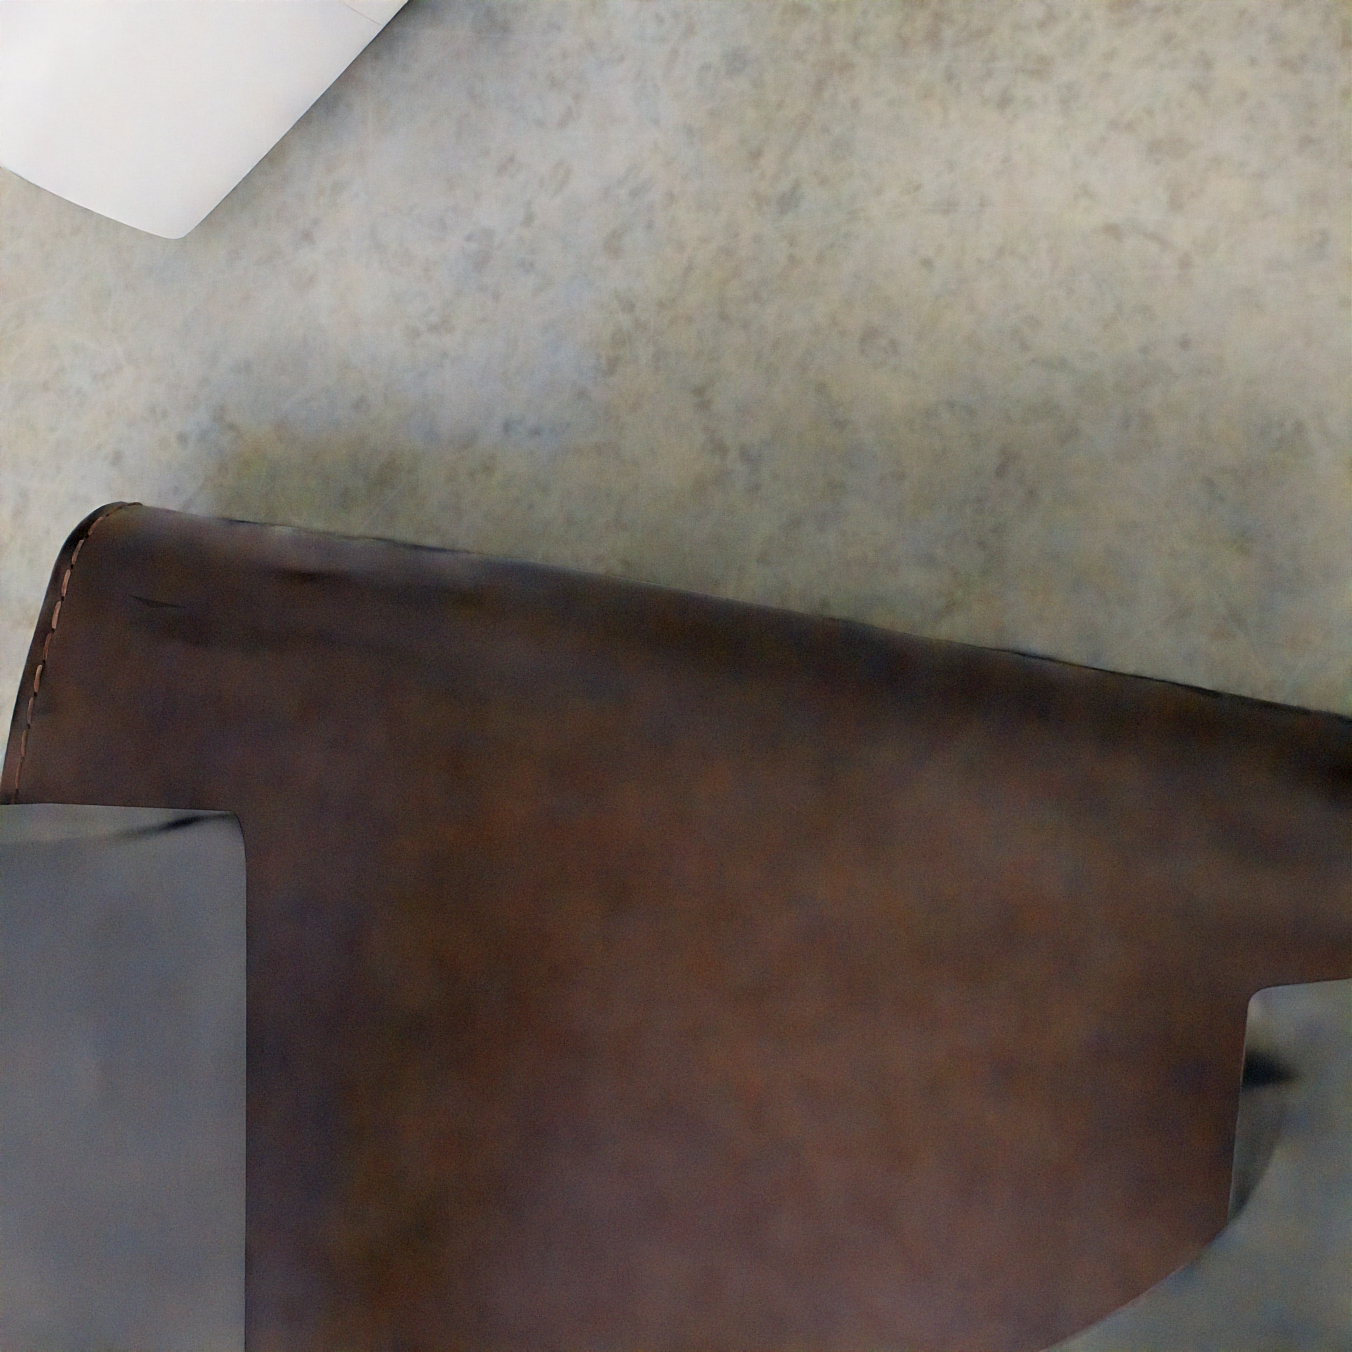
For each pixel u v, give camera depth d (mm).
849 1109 119
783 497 142
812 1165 120
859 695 122
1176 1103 111
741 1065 122
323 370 159
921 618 137
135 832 85
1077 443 134
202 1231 100
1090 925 114
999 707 118
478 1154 129
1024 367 136
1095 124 136
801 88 145
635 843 125
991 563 136
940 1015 117
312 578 138
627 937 125
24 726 145
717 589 143
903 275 140
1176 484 131
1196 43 134
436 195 156
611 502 147
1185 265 133
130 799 141
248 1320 135
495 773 130
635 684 127
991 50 139
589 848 127
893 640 124
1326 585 127
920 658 122
